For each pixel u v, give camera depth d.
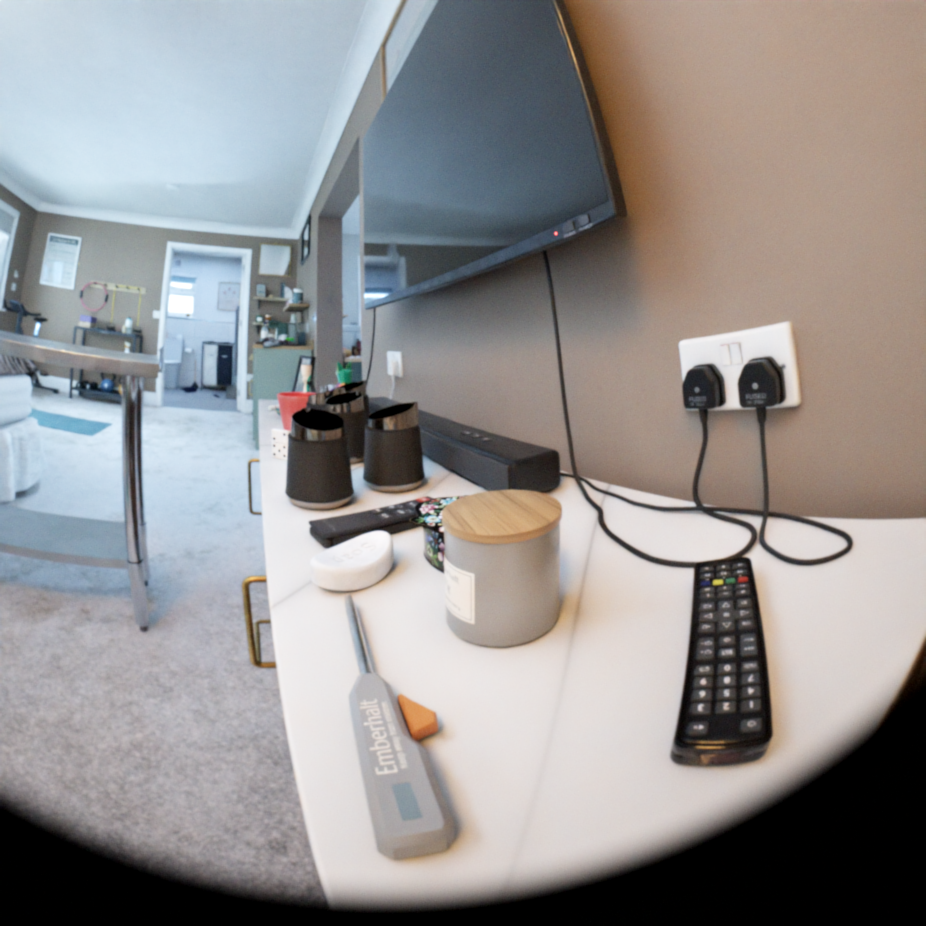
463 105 0.799
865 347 0.191
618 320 0.501
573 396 0.550
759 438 0.263
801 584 0.100
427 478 0.542
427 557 0.290
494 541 0.190
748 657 0.063
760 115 0.338
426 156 0.962
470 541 0.197
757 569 0.140
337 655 0.152
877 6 0.205
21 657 0.289
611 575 0.209
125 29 1.925
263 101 2.640
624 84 0.546
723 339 0.335
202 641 0.594
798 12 0.290
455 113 0.831
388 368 1.385
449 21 0.902
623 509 0.324
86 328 3.876
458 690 0.115
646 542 0.243
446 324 1.019
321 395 0.762
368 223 1.419
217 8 1.870
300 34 2.084
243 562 1.091
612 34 0.573
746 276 0.333
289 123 2.911
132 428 0.860
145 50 2.095
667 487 0.344
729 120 0.377
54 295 4.154
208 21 1.945
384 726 0.082
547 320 0.650
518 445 0.500
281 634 0.171
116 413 3.286
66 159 3.337
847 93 0.242
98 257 4.557
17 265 3.945
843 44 0.244
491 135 0.684
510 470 0.426
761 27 0.335
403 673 0.135
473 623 0.166
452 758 0.064
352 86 2.461
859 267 0.215
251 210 4.703
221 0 1.825
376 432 0.529
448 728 0.085
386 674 0.134
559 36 0.525
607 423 0.471
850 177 0.236
